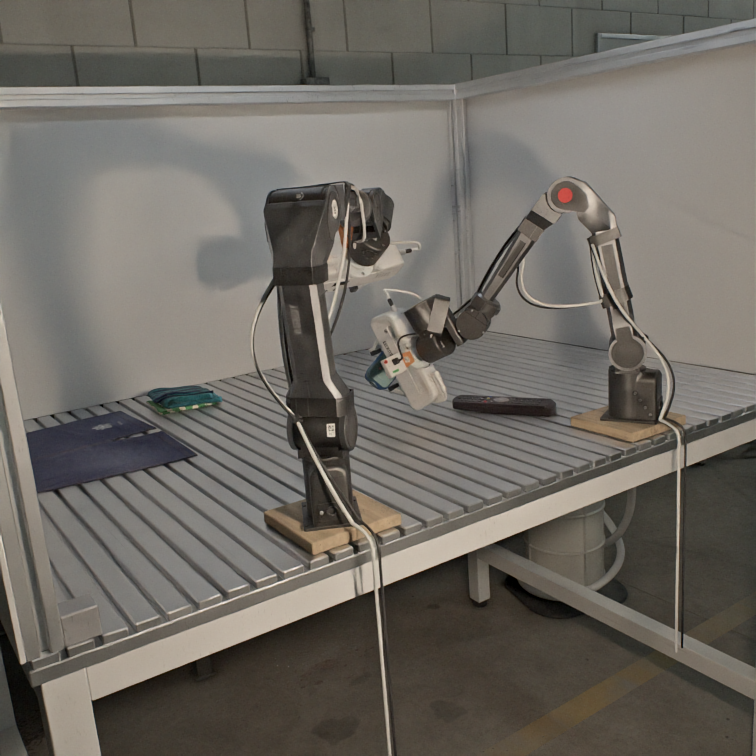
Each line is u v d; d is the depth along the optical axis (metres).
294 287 0.999
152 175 1.871
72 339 1.831
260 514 1.180
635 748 1.933
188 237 1.941
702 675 2.183
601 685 2.174
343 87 2.059
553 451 1.344
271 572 1.000
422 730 2.054
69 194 1.779
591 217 1.342
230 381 2.016
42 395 1.815
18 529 0.827
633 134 1.842
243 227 2.014
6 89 1.643
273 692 2.256
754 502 3.226
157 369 1.951
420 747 1.993
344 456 1.081
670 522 3.109
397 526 1.110
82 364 1.852
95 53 2.553
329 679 2.295
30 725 2.196
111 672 0.908
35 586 0.845
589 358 1.961
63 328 1.817
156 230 1.896
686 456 1.360
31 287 1.766
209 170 1.943
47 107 1.700
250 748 2.038
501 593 2.687
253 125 1.986
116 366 1.896
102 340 1.868
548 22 3.587
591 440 1.385
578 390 1.692
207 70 2.762
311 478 1.054
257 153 2.003
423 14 3.214
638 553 2.885
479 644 2.407
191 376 2.001
